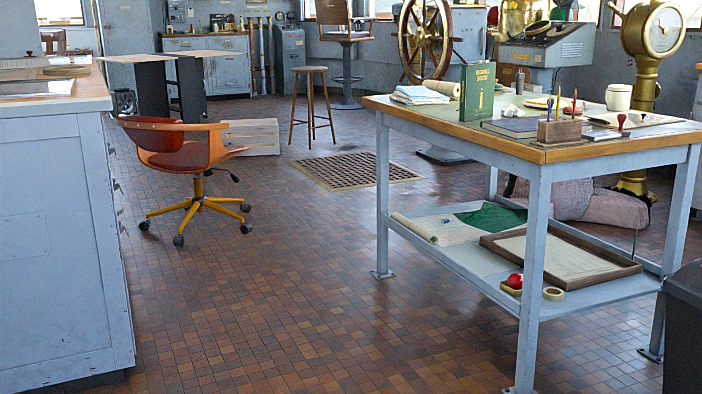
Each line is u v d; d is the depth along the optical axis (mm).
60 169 1868
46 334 1989
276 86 9133
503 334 2412
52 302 1968
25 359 1985
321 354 2295
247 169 4899
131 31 7688
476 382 2111
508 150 1816
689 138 1906
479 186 4347
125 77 7808
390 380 2130
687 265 1861
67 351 2032
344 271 3002
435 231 2684
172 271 3035
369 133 6180
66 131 1841
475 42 4752
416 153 5278
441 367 2201
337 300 2710
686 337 1834
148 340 2412
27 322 1955
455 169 4799
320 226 3616
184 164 3368
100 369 2090
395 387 2091
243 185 4465
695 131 1909
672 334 1885
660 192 4146
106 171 1918
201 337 2426
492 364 2214
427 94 2480
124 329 2084
